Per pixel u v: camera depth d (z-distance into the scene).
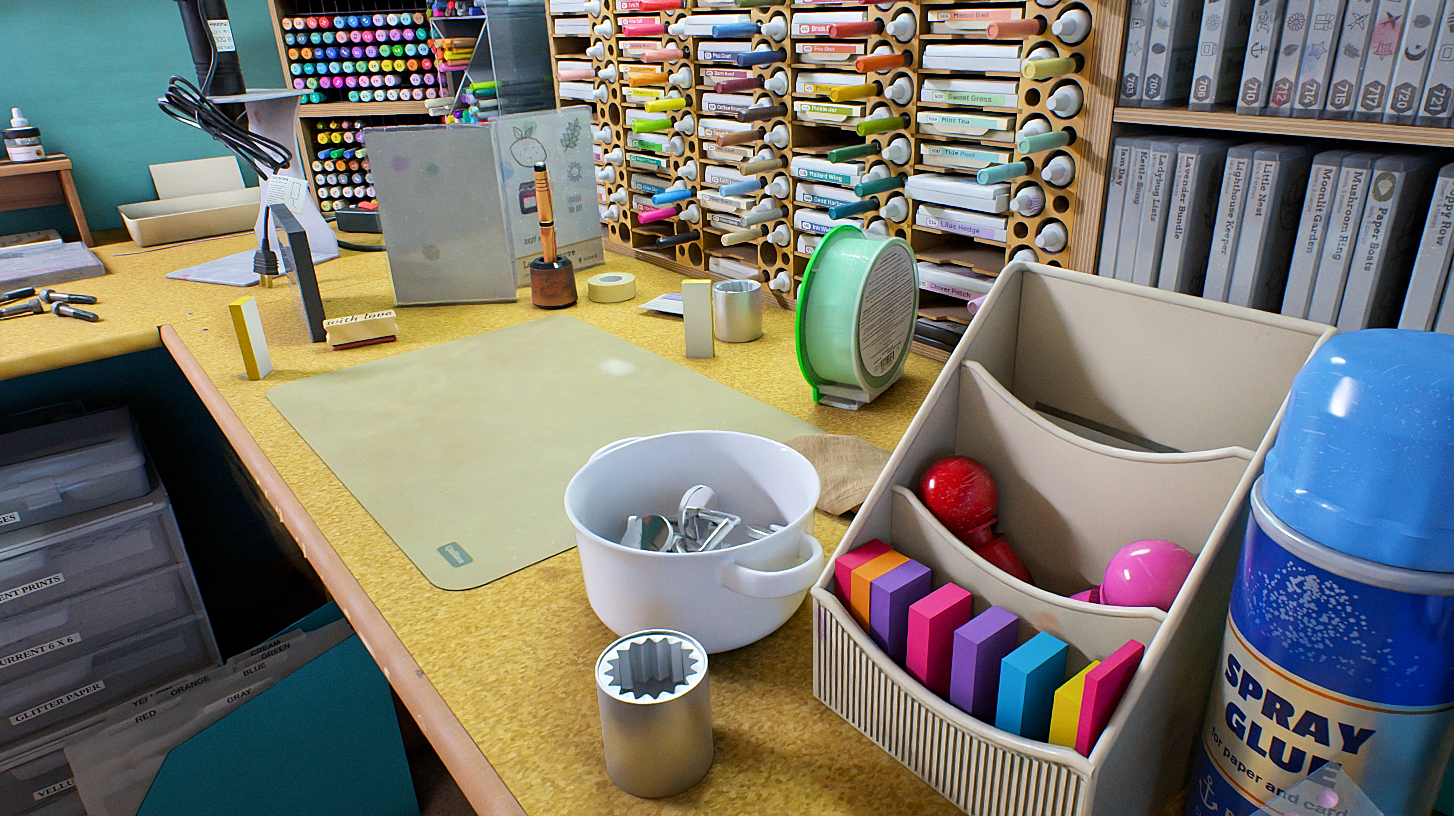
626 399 0.746
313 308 0.897
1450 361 0.242
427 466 0.650
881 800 0.366
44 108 1.367
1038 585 0.410
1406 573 0.242
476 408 0.741
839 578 0.395
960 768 0.353
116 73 1.408
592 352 0.851
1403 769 0.266
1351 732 0.265
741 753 0.392
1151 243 0.605
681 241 1.022
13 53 1.327
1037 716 0.339
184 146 1.491
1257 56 0.529
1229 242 0.570
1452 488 0.233
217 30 1.082
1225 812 0.304
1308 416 0.255
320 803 1.194
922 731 0.364
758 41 0.871
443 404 0.751
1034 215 0.698
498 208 0.964
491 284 0.997
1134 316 0.381
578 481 0.478
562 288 0.971
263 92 1.135
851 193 0.834
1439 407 0.230
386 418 0.730
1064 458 0.380
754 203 0.944
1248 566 0.283
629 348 0.857
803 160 0.861
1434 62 0.466
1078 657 0.349
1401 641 0.249
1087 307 0.397
